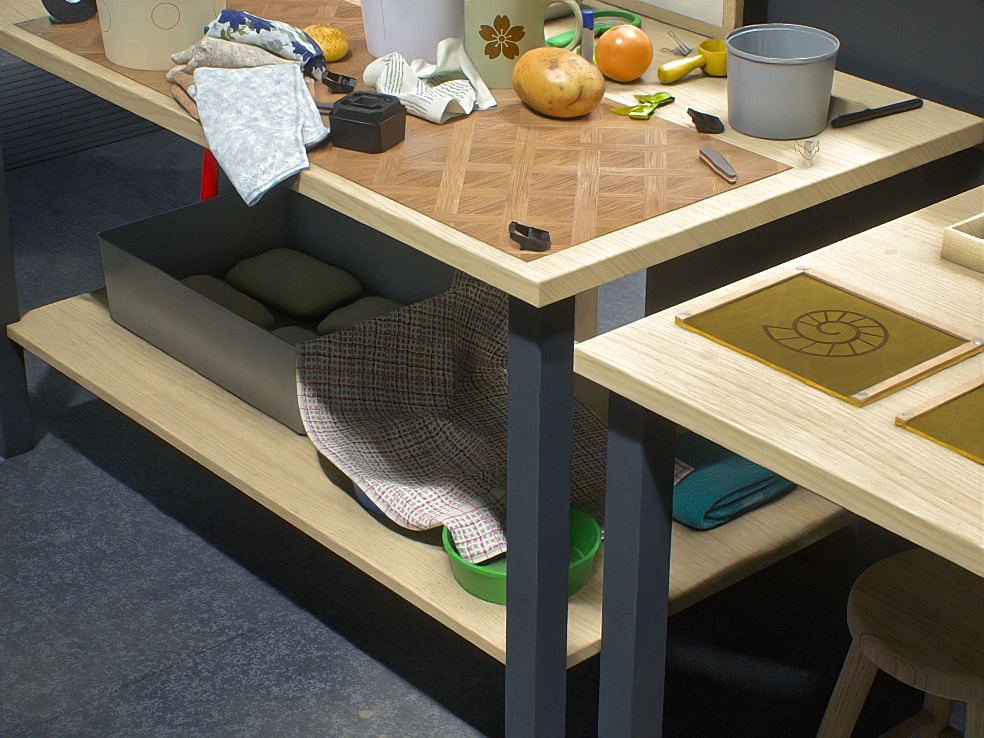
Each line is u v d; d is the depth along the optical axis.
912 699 2.723
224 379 2.990
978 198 2.429
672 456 2.134
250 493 2.771
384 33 2.671
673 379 2.025
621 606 2.197
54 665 2.785
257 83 2.497
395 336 2.894
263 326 3.115
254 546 3.049
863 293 2.178
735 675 2.769
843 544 2.946
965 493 1.835
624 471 2.128
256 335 2.879
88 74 2.668
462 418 2.924
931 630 2.153
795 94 2.423
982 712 2.098
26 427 3.275
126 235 3.179
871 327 2.116
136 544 3.053
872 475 1.862
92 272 3.894
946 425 1.934
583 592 2.540
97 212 4.146
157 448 3.305
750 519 2.691
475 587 2.518
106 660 2.795
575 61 2.482
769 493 2.719
